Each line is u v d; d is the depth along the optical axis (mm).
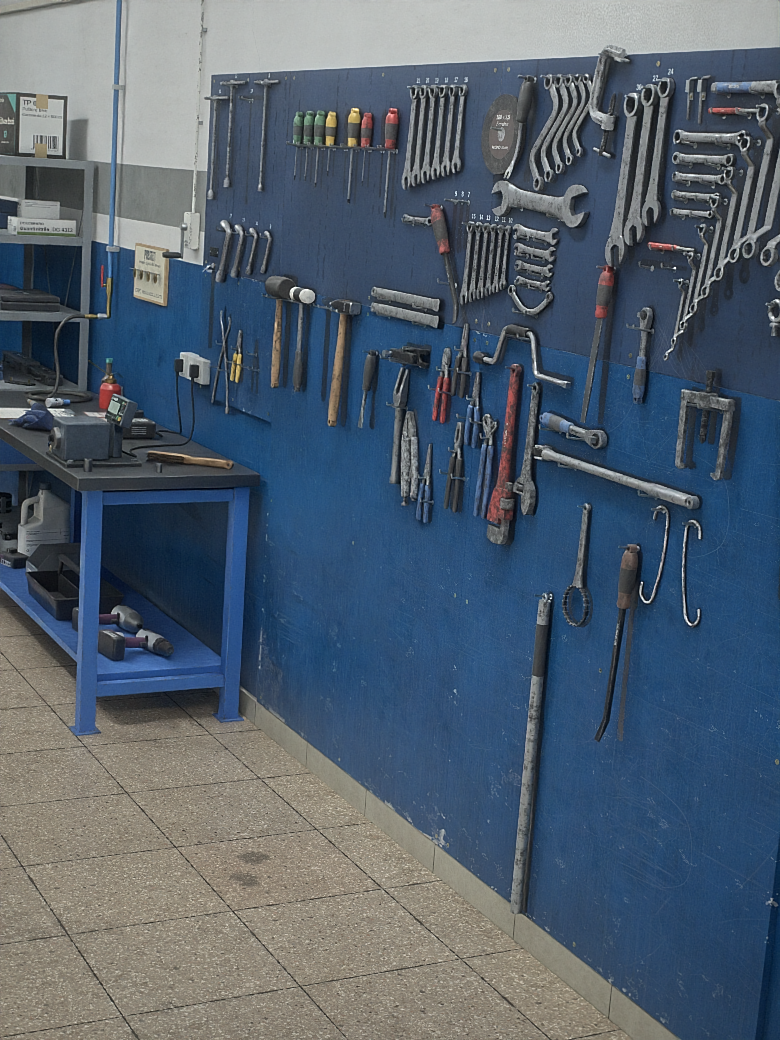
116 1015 3519
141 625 5653
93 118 6728
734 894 3239
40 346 7521
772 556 3109
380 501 4531
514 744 3950
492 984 3765
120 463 5216
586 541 3654
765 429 3115
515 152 3797
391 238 4425
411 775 4420
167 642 5439
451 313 4153
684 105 3300
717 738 3271
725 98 3188
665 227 3367
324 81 4760
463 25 4092
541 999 3711
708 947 3317
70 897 4057
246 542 5308
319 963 3808
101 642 5421
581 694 3691
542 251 3765
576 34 3659
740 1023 3235
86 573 5092
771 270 3086
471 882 4160
